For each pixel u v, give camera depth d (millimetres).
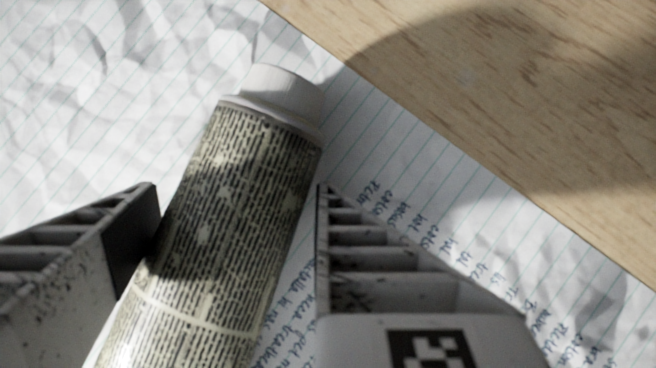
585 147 167
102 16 175
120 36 174
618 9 172
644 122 168
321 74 171
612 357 158
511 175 166
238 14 174
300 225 165
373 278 94
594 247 163
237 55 172
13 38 174
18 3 176
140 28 174
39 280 93
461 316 81
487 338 77
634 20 172
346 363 72
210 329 133
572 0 173
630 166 166
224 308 133
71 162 169
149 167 168
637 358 158
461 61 171
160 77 172
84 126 170
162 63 172
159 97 171
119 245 125
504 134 168
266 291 140
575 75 170
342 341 76
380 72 171
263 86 137
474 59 171
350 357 73
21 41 174
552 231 163
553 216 164
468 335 77
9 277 95
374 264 106
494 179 166
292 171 135
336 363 72
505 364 71
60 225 119
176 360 133
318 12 174
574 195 165
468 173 166
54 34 174
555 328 160
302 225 165
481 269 162
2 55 174
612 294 161
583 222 164
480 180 166
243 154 130
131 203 135
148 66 172
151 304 135
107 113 171
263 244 135
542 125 168
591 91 169
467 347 74
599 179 165
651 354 158
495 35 172
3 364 81
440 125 169
